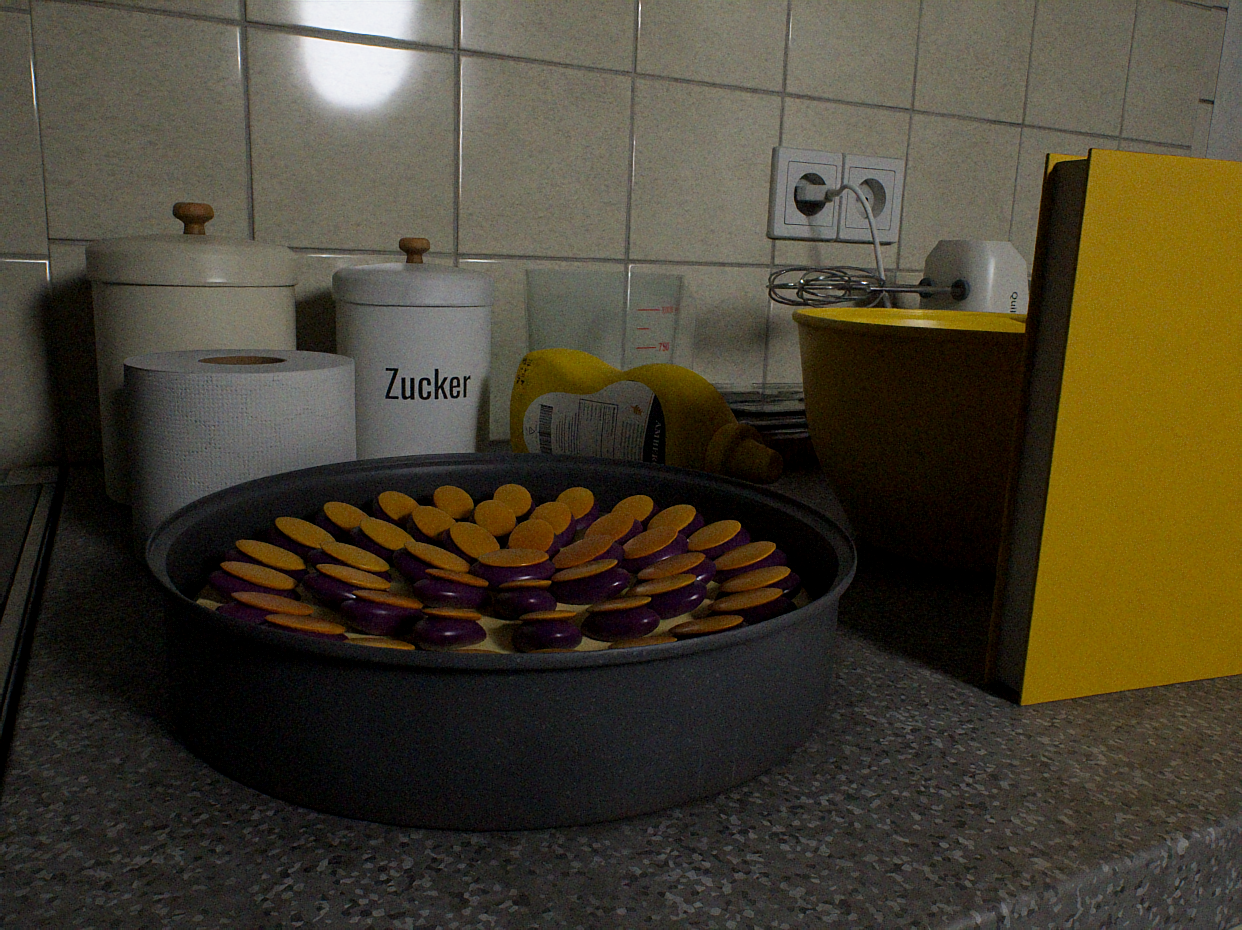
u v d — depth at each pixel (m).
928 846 0.269
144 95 0.654
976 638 0.422
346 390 0.495
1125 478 0.352
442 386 0.641
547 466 0.500
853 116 0.915
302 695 0.267
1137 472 0.353
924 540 0.496
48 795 0.277
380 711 0.261
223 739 0.288
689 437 0.531
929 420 0.459
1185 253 0.340
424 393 0.637
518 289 0.799
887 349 0.459
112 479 0.582
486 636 0.330
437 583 0.345
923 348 0.448
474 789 0.263
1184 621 0.377
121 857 0.251
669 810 0.282
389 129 0.729
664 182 0.840
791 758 0.314
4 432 0.656
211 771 0.293
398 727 0.261
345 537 0.422
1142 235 0.332
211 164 0.680
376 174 0.731
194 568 0.377
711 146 0.854
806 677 0.314
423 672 0.257
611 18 0.790
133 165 0.659
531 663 0.252
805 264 0.923
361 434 0.647
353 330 0.637
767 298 0.911
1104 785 0.304
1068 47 1.019
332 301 0.735
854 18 0.894
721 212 0.871
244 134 0.686
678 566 0.373
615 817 0.273
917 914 0.240
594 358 0.615
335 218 0.724
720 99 0.849
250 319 0.571
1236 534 0.376
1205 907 0.288
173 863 0.249
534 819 0.267
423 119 0.739
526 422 0.617
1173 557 0.368
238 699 0.280
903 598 0.469
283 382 0.457
